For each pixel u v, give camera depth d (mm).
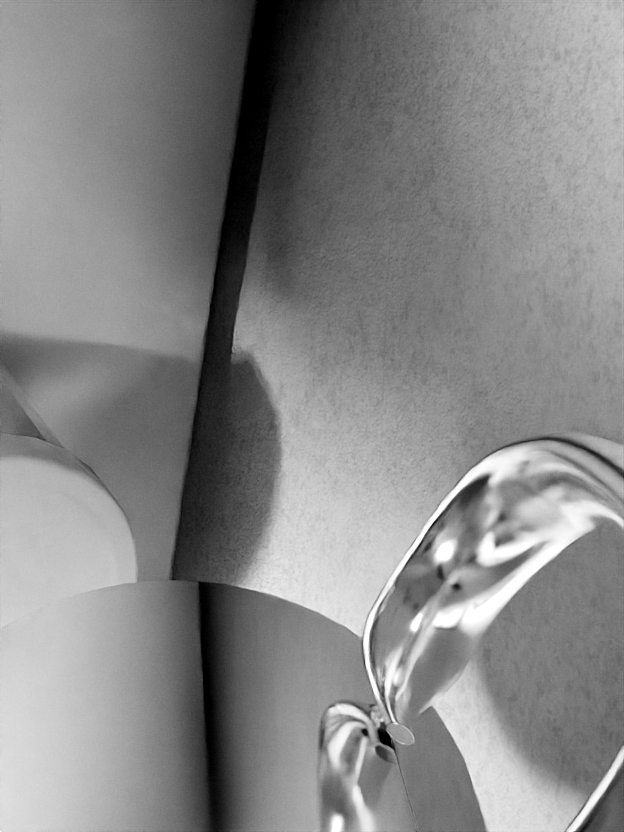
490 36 409
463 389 434
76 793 162
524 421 412
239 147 530
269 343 524
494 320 419
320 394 499
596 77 375
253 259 528
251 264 530
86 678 196
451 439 441
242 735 177
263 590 542
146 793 160
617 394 380
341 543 496
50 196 474
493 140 412
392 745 195
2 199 468
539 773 418
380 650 208
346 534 493
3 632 230
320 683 203
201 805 157
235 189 535
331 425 495
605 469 167
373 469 476
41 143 465
